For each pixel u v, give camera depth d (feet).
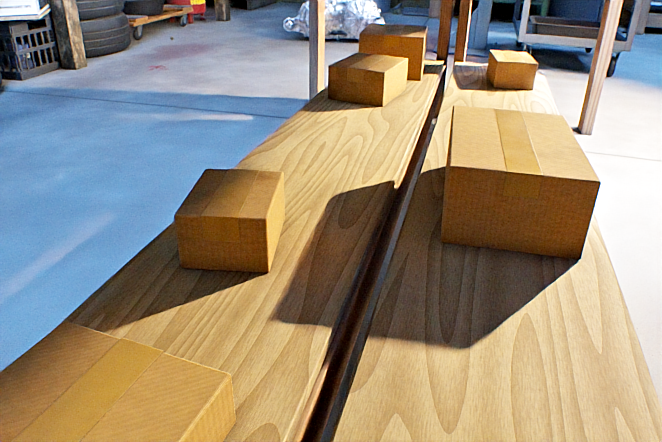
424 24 13.756
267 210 2.222
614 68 8.770
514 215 2.391
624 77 9.030
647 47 11.892
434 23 13.974
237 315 2.028
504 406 1.654
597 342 1.924
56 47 8.575
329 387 1.972
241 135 5.922
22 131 5.955
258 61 9.334
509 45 11.386
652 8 13.587
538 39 8.812
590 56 10.617
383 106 4.507
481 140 2.649
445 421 1.600
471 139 2.658
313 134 3.851
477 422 1.598
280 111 6.737
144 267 2.300
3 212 4.228
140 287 2.170
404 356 1.849
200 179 2.484
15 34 7.737
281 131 3.896
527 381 1.750
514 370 1.795
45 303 3.204
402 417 1.612
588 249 2.508
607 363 1.827
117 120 6.333
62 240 3.864
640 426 1.584
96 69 8.687
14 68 8.623
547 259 2.423
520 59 5.143
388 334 1.950
